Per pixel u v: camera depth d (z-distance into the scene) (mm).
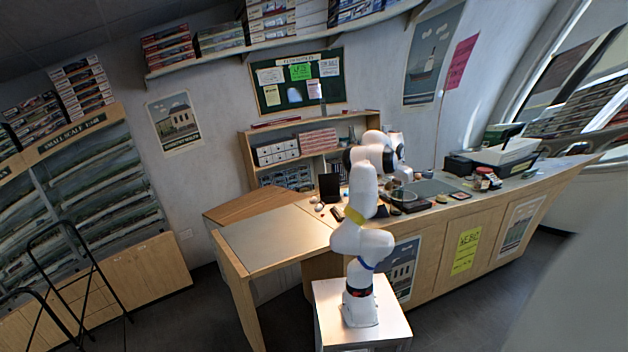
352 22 1656
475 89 2498
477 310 1955
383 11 1662
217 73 1917
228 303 2731
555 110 2314
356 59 2039
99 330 3000
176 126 2189
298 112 2363
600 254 115
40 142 1579
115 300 2803
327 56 1968
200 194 2737
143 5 1294
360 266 1072
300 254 1369
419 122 2642
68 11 1152
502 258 1998
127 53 1609
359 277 1101
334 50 1941
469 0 2002
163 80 1841
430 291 1968
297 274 2587
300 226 1560
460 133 2842
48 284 2422
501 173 1526
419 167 3120
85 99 1535
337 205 1567
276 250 1443
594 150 1985
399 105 2453
